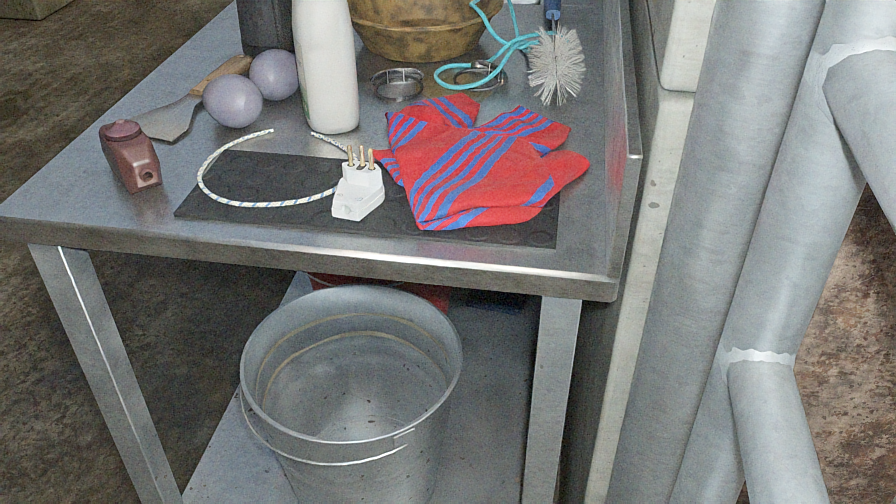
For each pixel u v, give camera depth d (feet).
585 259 2.125
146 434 3.046
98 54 10.220
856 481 2.137
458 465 3.832
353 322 3.709
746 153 1.588
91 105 8.990
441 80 3.079
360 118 2.812
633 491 2.386
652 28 1.990
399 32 3.038
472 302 4.793
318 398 3.839
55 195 2.392
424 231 2.210
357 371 3.867
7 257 6.617
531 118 2.796
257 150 2.620
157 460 3.159
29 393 5.352
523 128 2.721
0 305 6.108
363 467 3.026
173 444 4.993
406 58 3.184
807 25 1.410
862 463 2.087
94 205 2.346
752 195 1.648
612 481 2.503
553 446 2.597
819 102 1.072
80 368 5.547
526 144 2.473
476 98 2.946
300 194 2.370
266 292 6.235
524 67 3.182
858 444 2.044
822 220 1.170
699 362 1.977
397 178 2.416
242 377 3.121
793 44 1.434
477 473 3.793
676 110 1.764
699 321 1.891
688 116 1.767
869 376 1.889
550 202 2.333
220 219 2.273
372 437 2.873
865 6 0.978
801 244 1.203
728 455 1.541
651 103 1.933
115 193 2.401
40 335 5.827
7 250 6.698
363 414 4.020
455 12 3.550
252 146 2.643
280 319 3.480
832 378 1.913
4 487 4.728
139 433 2.990
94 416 5.184
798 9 1.393
